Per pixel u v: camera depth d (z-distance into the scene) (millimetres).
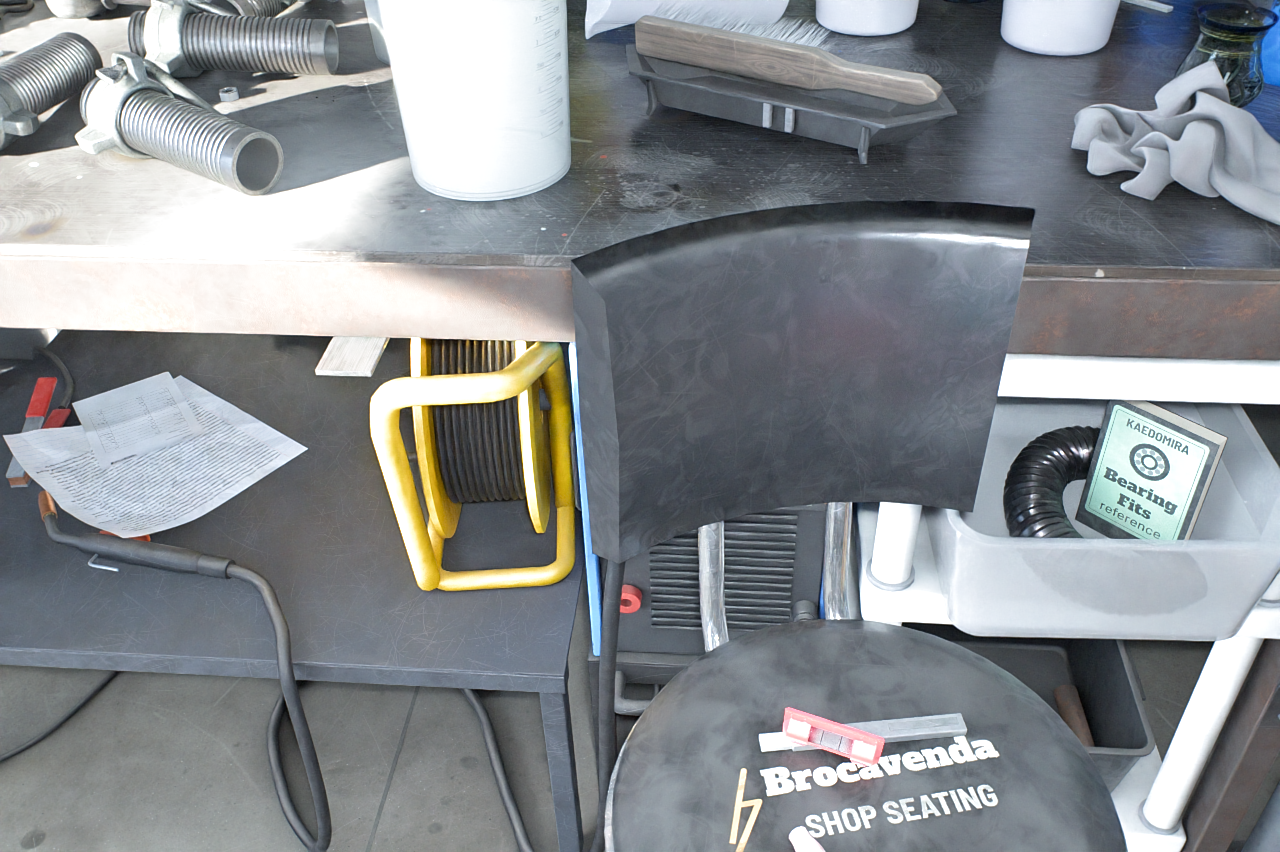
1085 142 1054
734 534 1172
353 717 1746
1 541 1494
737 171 1061
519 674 1297
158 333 1889
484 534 1480
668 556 1201
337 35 1292
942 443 842
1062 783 771
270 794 1641
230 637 1350
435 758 1682
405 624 1359
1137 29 1338
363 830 1590
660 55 1162
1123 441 1164
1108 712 1475
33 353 1864
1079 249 928
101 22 1459
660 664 1301
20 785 1664
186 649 1336
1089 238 942
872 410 829
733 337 771
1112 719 1460
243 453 1627
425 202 1027
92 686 1808
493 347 1286
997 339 777
